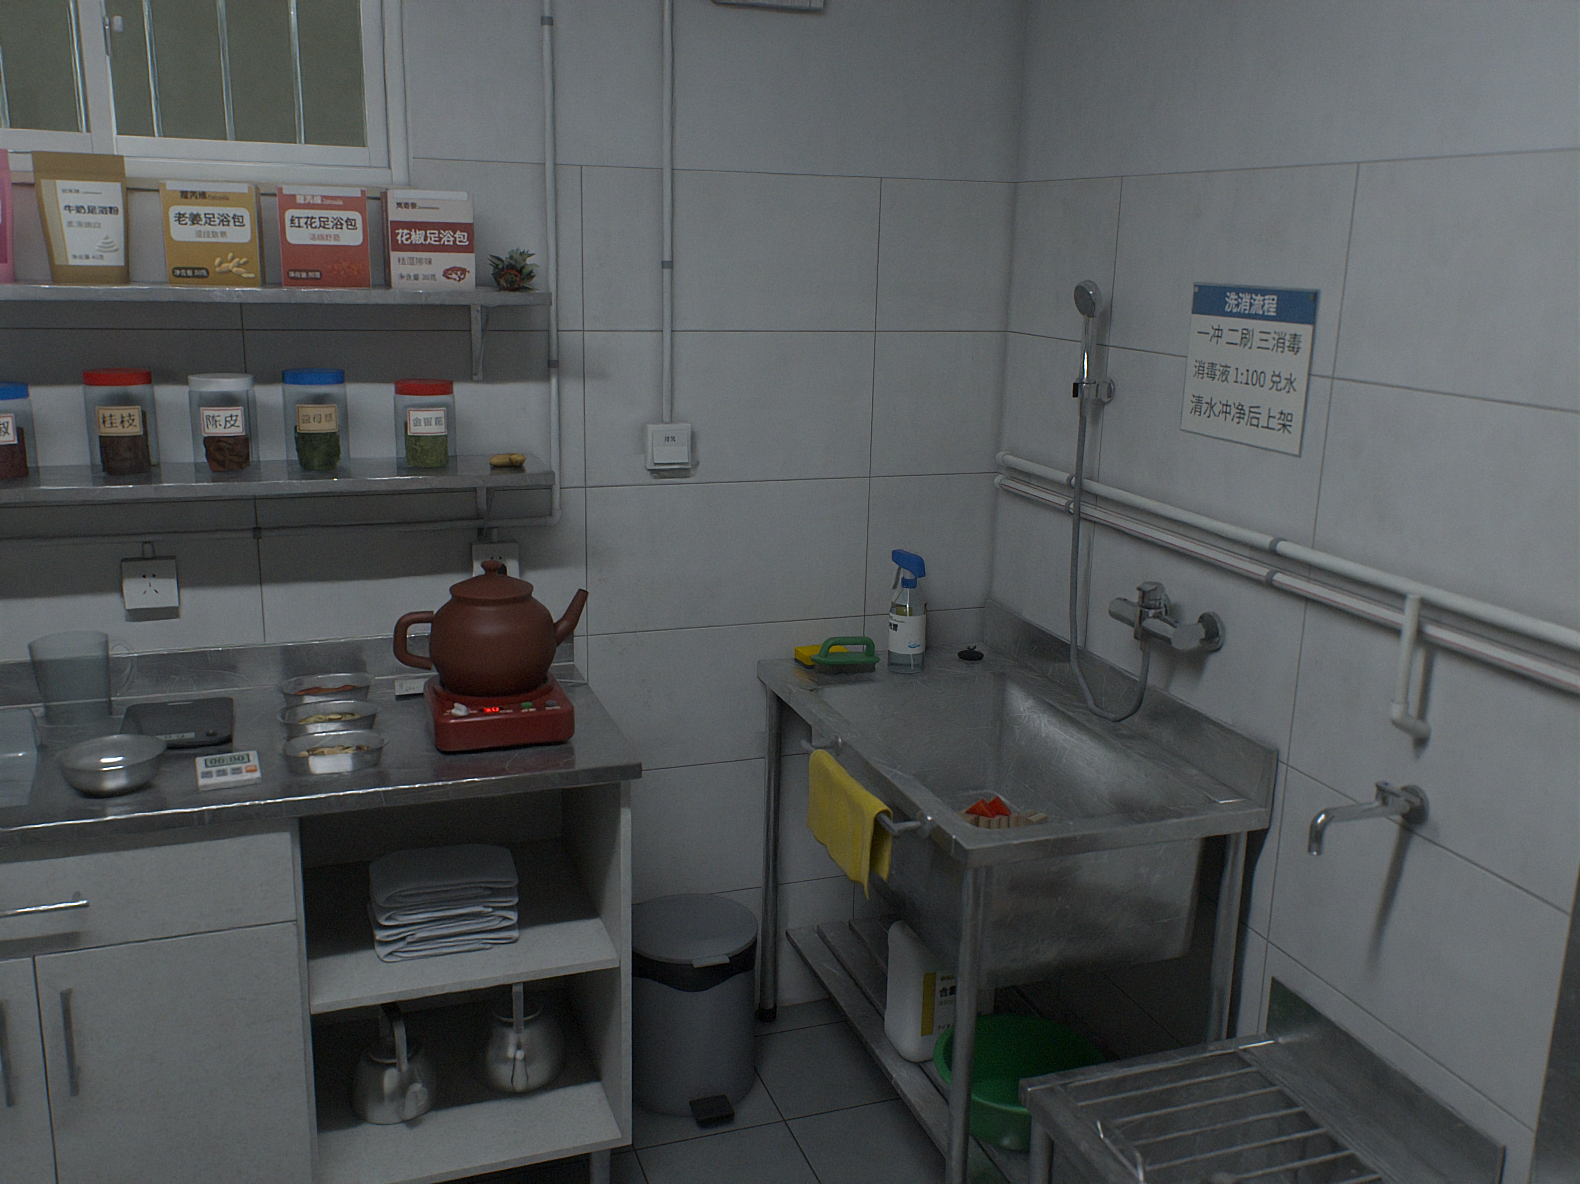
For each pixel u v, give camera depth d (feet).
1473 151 5.926
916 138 9.219
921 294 9.481
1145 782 8.014
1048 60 9.041
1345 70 6.589
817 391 9.396
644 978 8.989
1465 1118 6.234
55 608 8.150
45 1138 7.002
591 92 8.471
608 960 7.924
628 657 9.392
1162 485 8.124
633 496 9.141
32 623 8.128
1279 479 7.170
